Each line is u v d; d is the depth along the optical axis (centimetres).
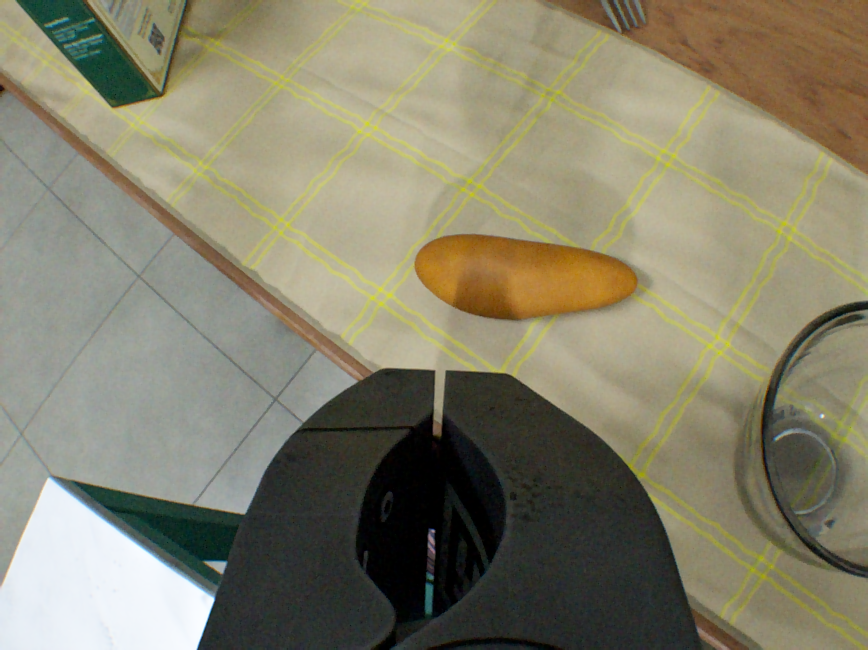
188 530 37.8
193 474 107.6
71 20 29.6
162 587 26.2
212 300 117.7
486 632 7.7
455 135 31.9
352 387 13.7
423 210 30.9
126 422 113.0
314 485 10.0
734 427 25.3
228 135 34.6
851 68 29.7
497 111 32.0
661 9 32.7
